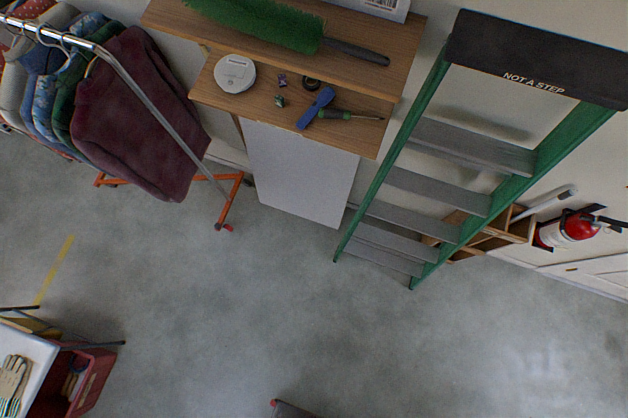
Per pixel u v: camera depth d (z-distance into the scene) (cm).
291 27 78.1
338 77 80.8
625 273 193.5
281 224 251.8
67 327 236.3
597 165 114.8
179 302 239.3
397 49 82.4
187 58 142.0
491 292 237.6
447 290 238.4
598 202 135.1
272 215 253.6
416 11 84.8
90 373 200.5
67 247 250.1
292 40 81.3
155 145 159.0
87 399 211.2
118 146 130.8
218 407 222.6
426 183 133.8
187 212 255.2
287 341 231.9
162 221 253.8
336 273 242.5
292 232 250.2
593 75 74.9
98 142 121.4
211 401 223.6
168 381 226.9
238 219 253.3
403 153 152.9
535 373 224.6
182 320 236.3
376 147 112.0
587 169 118.6
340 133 113.4
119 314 237.9
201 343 232.4
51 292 242.3
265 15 77.8
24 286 243.7
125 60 122.3
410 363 227.3
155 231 252.0
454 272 241.4
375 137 112.9
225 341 232.5
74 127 112.2
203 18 85.5
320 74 81.1
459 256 229.2
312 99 116.7
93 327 236.1
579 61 75.7
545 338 229.8
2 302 241.2
